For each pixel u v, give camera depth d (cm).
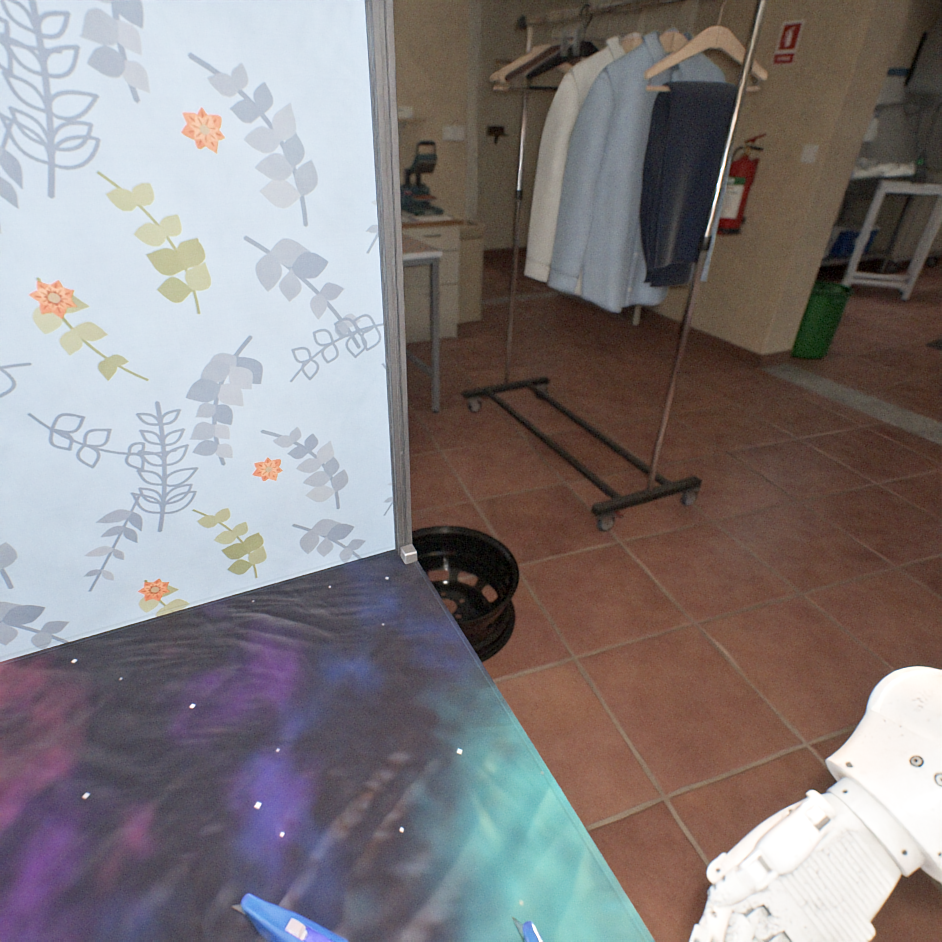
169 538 69.5
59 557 65.0
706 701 161.9
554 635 179.9
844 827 38.9
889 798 37.8
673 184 173.3
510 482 252.1
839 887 38.5
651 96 178.5
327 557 81.1
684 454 276.7
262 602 76.1
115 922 47.3
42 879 49.8
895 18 289.5
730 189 343.7
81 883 49.5
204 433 65.4
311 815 54.0
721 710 159.7
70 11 46.1
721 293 383.5
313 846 51.9
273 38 52.0
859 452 282.6
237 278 59.4
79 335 55.9
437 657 69.3
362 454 75.7
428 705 63.8
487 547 191.8
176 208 54.5
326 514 77.6
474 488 247.4
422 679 66.6
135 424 61.8
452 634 72.3
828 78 303.0
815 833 36.3
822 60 304.0
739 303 373.1
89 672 66.7
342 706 63.5
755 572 207.4
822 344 380.0
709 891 37.6
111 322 56.5
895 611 193.8
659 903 121.6
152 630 71.9
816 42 305.0
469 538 194.4
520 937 46.8
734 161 340.1
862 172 535.9
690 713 158.6
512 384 309.4
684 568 208.0
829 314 369.3
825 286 371.5
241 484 70.2
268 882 49.6
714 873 40.0
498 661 171.0
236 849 51.6
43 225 51.1
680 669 170.7
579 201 184.4
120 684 65.4
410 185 380.7
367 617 74.3
